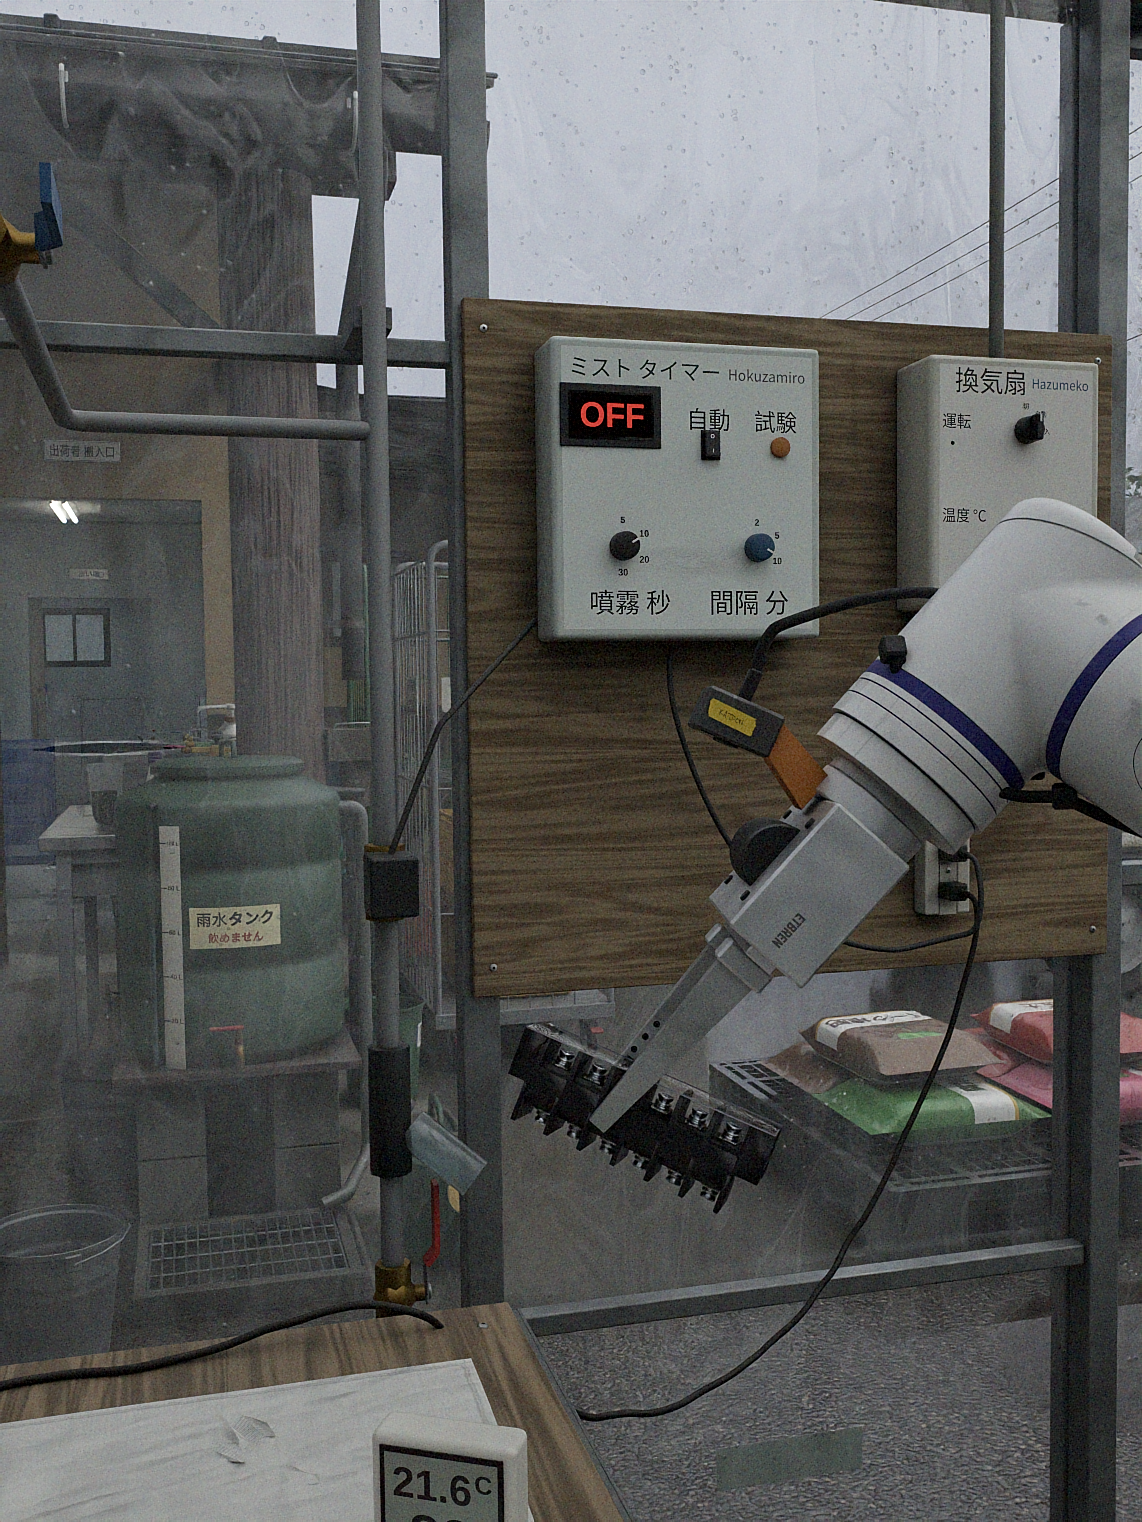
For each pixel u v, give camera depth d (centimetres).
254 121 305.7
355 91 308.6
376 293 128.3
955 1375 253.0
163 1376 100.5
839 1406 242.6
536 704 144.0
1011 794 70.5
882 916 155.3
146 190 627.9
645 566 138.8
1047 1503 213.2
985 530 147.6
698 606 140.4
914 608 149.9
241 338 136.9
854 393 151.2
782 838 71.6
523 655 143.4
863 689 72.3
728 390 140.1
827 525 151.2
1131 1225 315.3
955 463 146.3
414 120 313.1
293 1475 86.7
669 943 149.1
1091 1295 166.4
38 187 354.2
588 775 145.8
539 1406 95.6
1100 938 162.6
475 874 143.3
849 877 69.0
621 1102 72.2
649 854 148.0
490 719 142.9
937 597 73.0
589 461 136.8
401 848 131.3
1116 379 160.9
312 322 369.0
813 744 152.1
